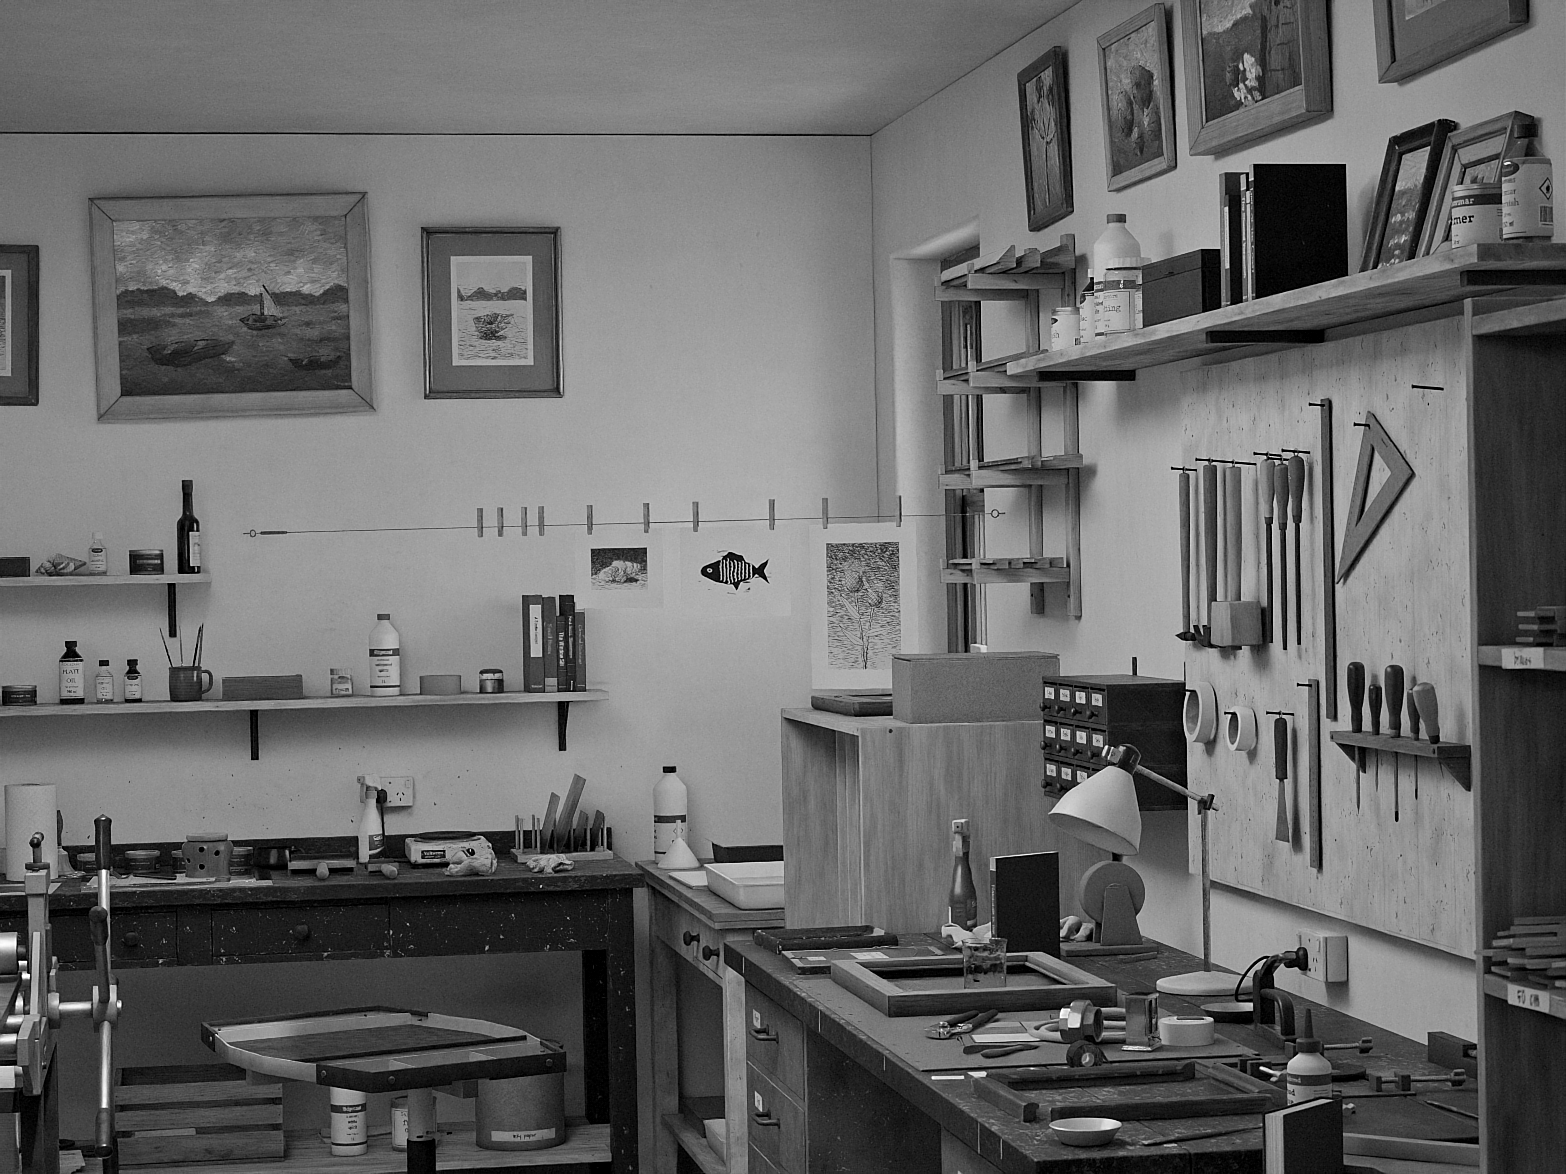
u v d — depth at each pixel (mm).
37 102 7778
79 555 8323
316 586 8428
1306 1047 4063
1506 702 3075
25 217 8294
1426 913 4757
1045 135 6844
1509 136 4391
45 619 8310
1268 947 5579
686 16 6724
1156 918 6233
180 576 8167
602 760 8561
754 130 8548
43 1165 5911
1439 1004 4810
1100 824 5256
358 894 7786
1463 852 4612
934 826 6380
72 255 8315
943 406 8478
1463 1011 4719
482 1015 8511
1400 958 4964
